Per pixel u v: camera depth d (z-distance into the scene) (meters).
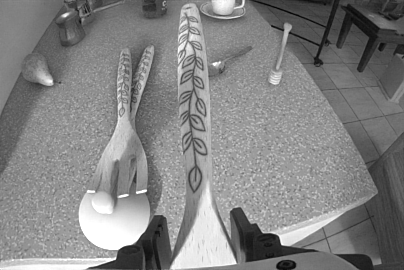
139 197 0.248
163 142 0.307
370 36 1.630
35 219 0.231
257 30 0.492
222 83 0.378
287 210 0.253
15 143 0.299
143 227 0.230
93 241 0.216
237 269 0.063
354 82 1.812
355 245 1.001
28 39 0.447
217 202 0.259
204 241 0.128
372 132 1.471
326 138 0.315
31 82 0.388
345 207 0.253
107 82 0.379
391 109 1.634
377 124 1.521
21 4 0.409
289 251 0.090
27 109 0.343
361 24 1.647
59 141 0.304
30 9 0.446
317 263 0.057
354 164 0.288
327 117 0.339
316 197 0.261
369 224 1.065
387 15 1.823
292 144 0.308
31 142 0.301
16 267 0.239
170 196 0.263
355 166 0.286
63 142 0.303
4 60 0.356
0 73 0.344
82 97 0.357
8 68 0.370
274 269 0.059
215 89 0.369
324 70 1.880
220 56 0.423
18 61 0.407
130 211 0.234
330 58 2.010
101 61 0.417
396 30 1.593
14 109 0.344
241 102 0.353
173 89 0.367
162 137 0.312
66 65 0.415
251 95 0.362
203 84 0.167
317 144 0.308
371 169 1.094
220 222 0.131
